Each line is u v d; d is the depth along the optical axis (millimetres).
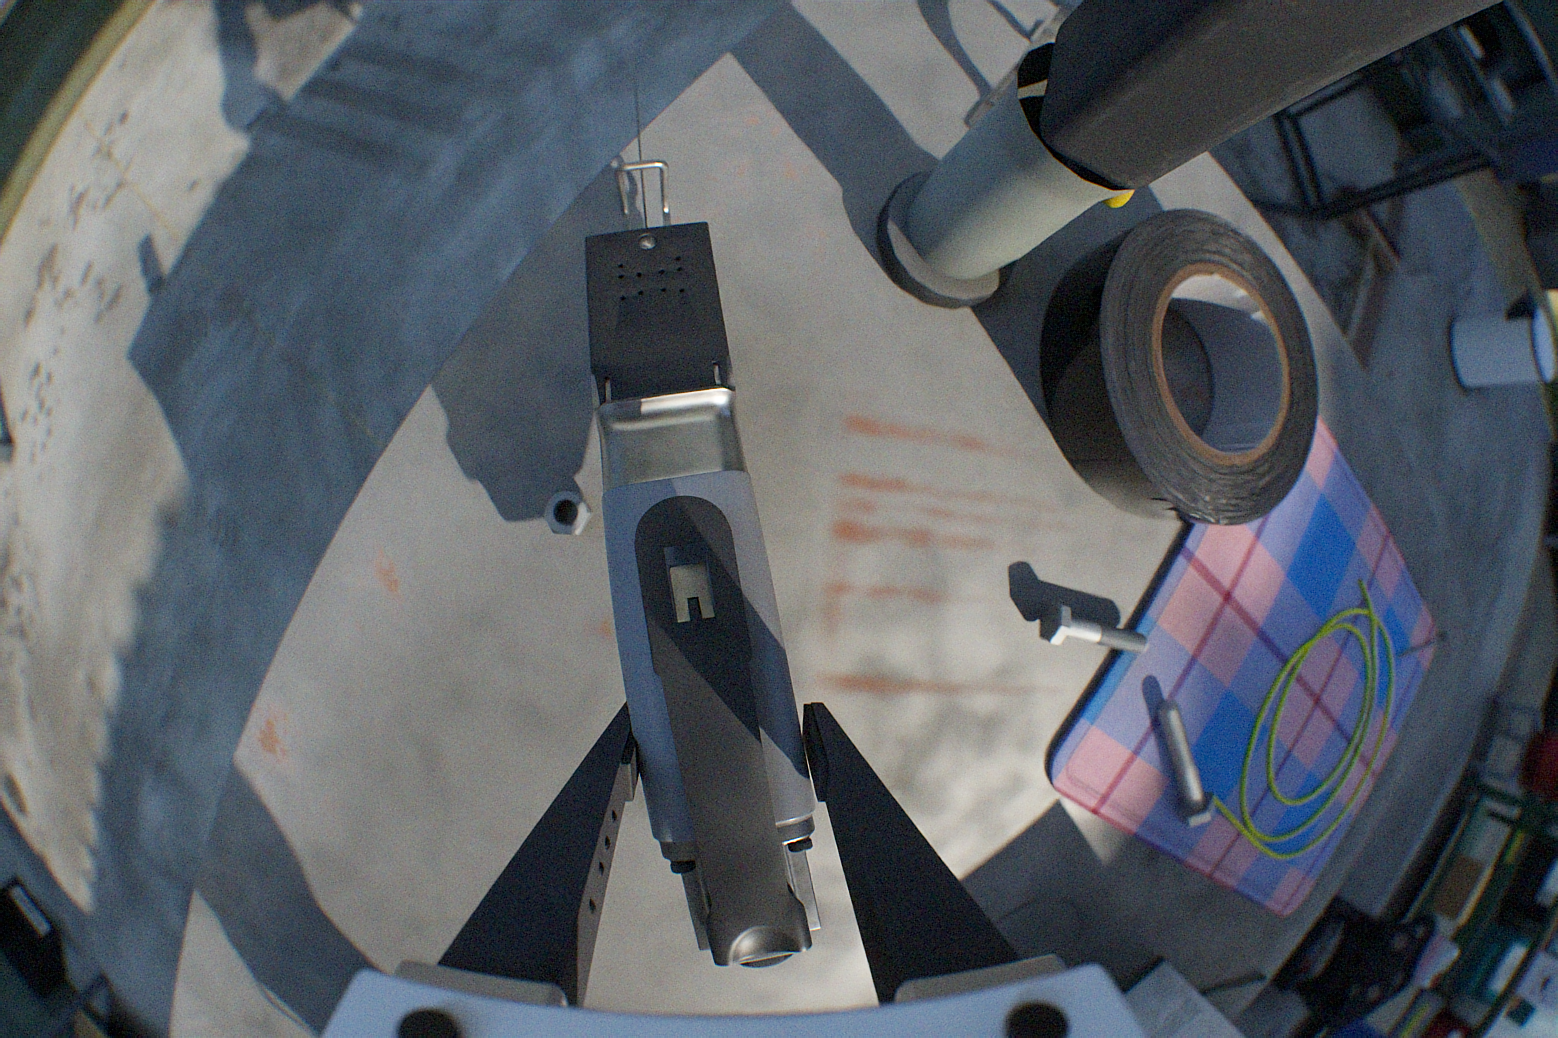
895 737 262
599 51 982
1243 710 293
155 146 792
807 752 155
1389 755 339
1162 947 305
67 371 790
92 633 845
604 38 981
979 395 259
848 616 255
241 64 823
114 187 773
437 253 966
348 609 222
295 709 219
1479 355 1320
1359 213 1253
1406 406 1394
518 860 90
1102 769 278
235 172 860
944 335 255
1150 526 277
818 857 261
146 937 866
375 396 966
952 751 267
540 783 239
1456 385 1468
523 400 230
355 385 957
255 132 859
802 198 242
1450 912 1400
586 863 93
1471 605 1565
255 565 937
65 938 762
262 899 216
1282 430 229
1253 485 227
